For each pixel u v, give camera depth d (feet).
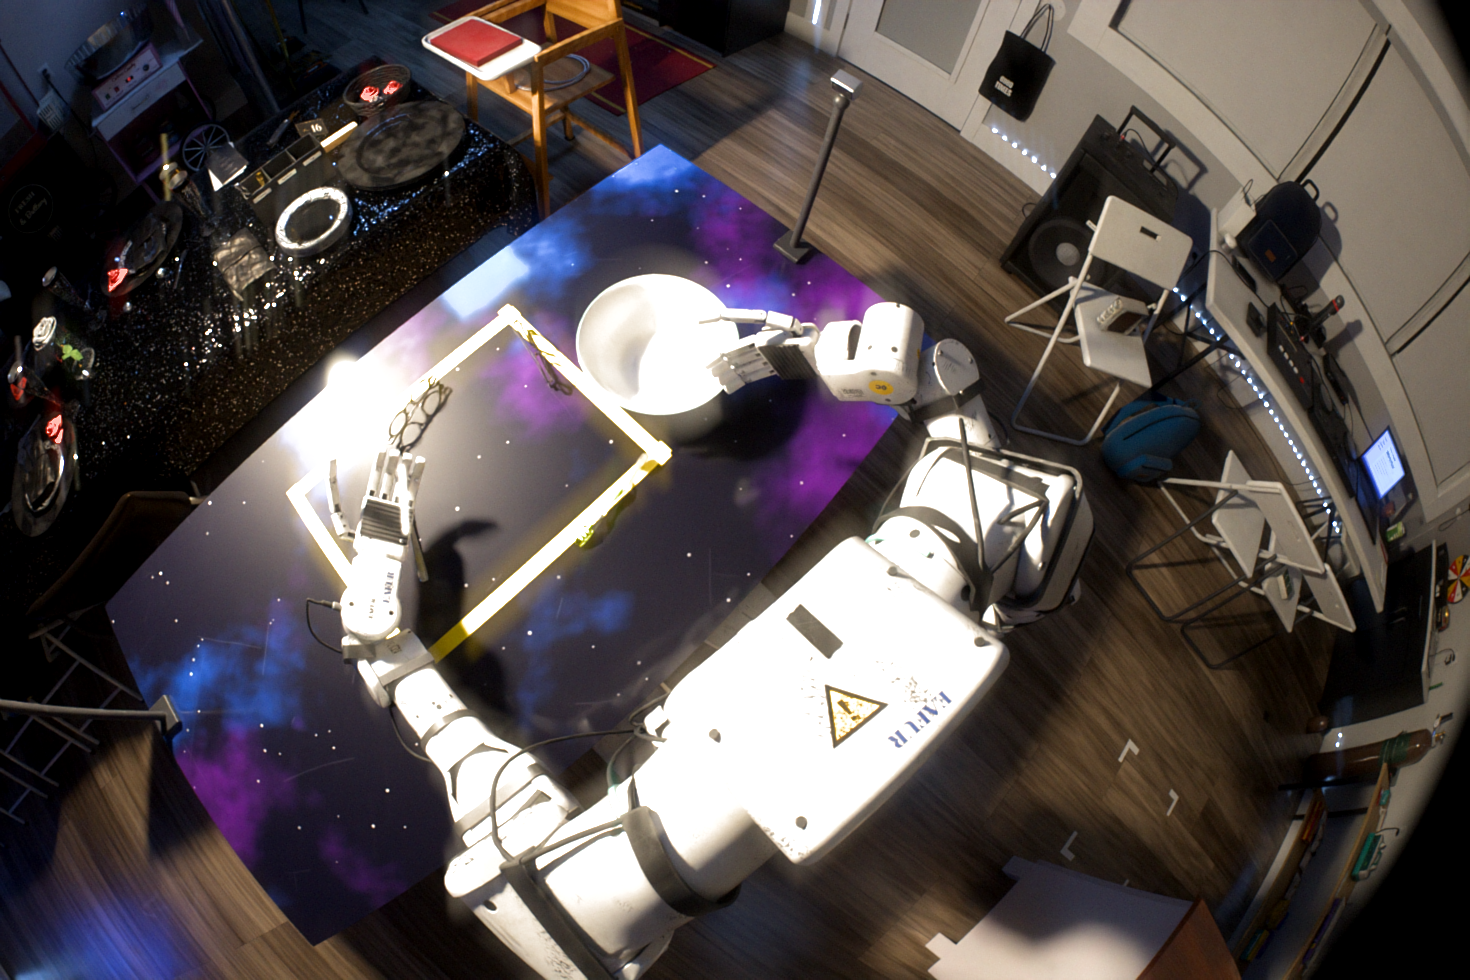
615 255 3.543
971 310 6.315
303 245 3.565
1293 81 2.466
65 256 3.879
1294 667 3.496
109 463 3.003
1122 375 4.269
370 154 4.069
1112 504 5.119
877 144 7.669
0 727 2.569
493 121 7.894
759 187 7.173
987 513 1.097
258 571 2.665
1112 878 2.990
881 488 5.363
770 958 3.294
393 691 2.044
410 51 9.082
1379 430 2.731
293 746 2.249
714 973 3.249
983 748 4.106
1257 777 2.884
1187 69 3.961
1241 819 2.640
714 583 2.666
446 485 2.899
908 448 5.542
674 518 2.815
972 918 3.202
